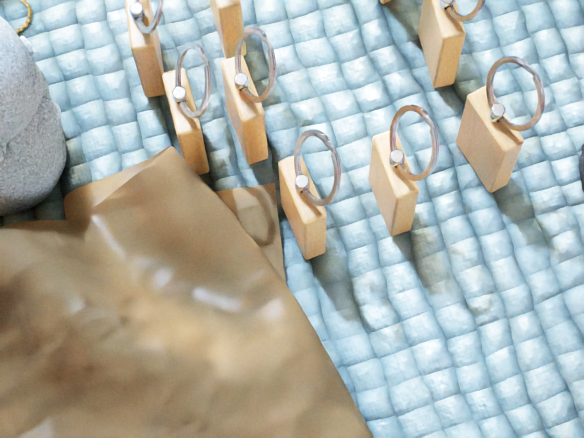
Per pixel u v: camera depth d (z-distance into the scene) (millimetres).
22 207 583
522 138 545
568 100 605
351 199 593
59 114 573
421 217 588
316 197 530
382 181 558
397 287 580
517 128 535
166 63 614
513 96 606
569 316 575
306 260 583
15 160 561
